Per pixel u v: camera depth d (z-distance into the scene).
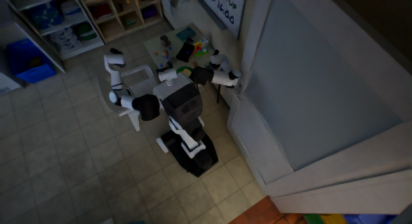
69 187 2.325
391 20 0.763
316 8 0.787
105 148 2.528
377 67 0.668
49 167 2.408
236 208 2.297
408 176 0.758
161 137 2.402
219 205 2.304
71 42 2.977
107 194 2.309
